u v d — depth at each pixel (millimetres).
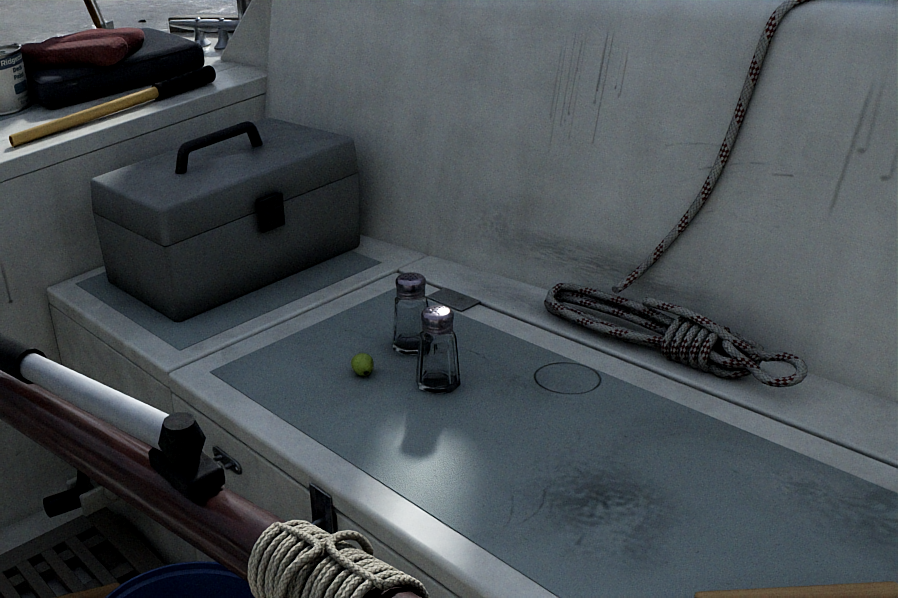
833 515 808
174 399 1235
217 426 1156
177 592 1115
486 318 1194
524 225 1237
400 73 1351
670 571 788
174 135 1534
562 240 1196
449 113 1297
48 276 1517
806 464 867
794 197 965
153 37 1737
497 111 1235
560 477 913
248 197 1307
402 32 1333
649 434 943
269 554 406
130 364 1323
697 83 1025
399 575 362
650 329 1079
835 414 920
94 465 560
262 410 1106
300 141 1389
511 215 1250
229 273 1337
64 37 1735
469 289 1266
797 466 867
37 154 1435
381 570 369
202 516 458
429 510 906
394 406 1064
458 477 940
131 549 1490
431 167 1341
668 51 1043
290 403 1106
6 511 1638
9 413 685
